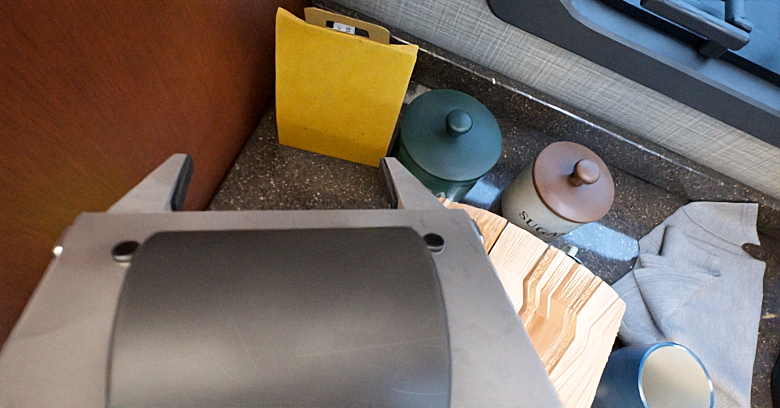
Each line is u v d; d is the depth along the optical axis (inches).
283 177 19.28
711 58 17.18
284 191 19.06
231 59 15.09
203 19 12.36
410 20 20.14
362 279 2.82
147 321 2.40
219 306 2.53
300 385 2.50
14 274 9.24
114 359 2.29
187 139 14.39
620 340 19.22
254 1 14.93
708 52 16.98
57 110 8.61
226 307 2.53
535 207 18.02
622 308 11.29
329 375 2.54
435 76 21.77
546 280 10.74
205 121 15.12
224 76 15.11
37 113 8.17
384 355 2.64
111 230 3.89
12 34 7.04
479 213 11.42
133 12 9.54
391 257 3.01
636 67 17.63
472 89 21.66
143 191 5.75
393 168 7.23
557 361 10.22
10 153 7.94
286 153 19.71
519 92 20.75
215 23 13.08
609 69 18.32
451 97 18.52
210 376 2.38
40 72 7.86
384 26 20.53
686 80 17.31
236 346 2.45
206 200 18.13
